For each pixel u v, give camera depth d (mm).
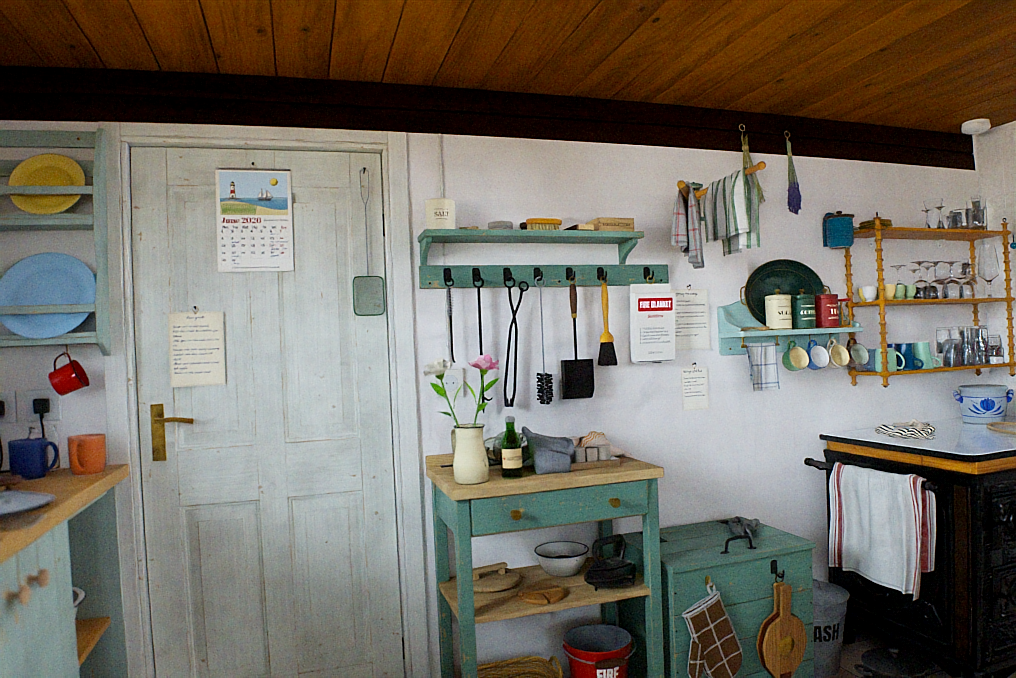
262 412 1946
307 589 1979
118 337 1793
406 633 2023
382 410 2050
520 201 2158
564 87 2162
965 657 1935
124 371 1796
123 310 1800
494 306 2128
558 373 2188
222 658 1899
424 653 2026
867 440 2269
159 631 1849
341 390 2017
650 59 1965
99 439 1627
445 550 2009
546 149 2189
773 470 2431
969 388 2507
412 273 2051
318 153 2007
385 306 2058
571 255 2208
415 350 2051
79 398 1772
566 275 2180
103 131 1767
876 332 2588
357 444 2026
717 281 2374
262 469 1943
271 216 1957
